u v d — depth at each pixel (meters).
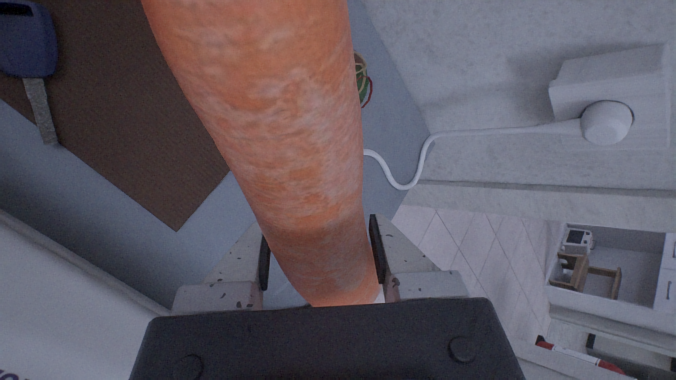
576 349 3.999
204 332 0.088
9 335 0.151
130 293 0.225
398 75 0.452
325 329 0.090
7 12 0.205
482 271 2.271
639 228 0.453
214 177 0.295
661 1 0.280
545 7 0.325
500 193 0.537
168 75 0.266
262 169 0.065
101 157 0.240
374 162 0.431
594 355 4.339
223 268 0.120
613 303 2.765
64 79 0.225
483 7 0.352
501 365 0.085
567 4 0.314
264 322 0.091
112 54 0.241
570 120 0.340
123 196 0.253
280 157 0.062
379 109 0.431
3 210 0.212
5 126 0.210
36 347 0.157
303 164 0.065
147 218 0.265
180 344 0.086
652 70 0.284
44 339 0.159
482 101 0.439
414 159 0.486
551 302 3.247
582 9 0.311
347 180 0.079
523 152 0.468
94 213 0.242
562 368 1.166
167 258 0.276
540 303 3.069
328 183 0.074
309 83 0.051
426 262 0.124
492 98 0.428
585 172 0.443
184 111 0.275
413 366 0.084
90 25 0.232
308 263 0.111
